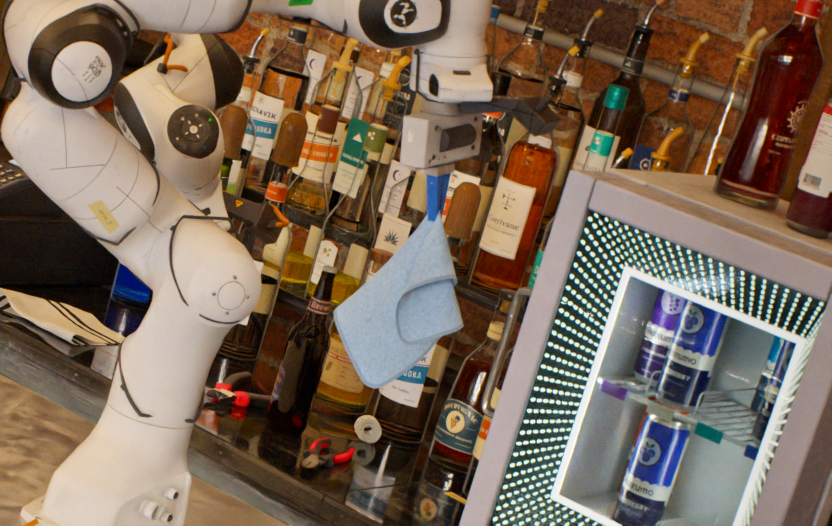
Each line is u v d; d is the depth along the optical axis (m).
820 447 2.492
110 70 2.425
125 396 2.684
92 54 2.406
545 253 2.683
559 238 2.669
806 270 2.460
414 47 2.631
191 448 3.058
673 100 3.301
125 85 2.933
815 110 2.925
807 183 2.599
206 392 3.218
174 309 2.602
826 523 2.583
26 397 3.137
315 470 2.995
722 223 2.549
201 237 2.595
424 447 3.240
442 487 3.072
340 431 3.205
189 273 2.567
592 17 3.398
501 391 2.736
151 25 2.487
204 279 2.558
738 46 3.350
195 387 2.683
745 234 2.514
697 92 3.377
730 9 3.356
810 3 2.665
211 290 2.559
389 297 2.717
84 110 2.528
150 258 2.650
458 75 2.584
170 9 2.467
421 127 2.607
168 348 2.640
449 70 2.593
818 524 2.567
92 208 2.553
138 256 2.662
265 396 3.212
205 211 2.996
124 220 2.566
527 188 3.332
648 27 3.341
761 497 2.510
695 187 2.753
